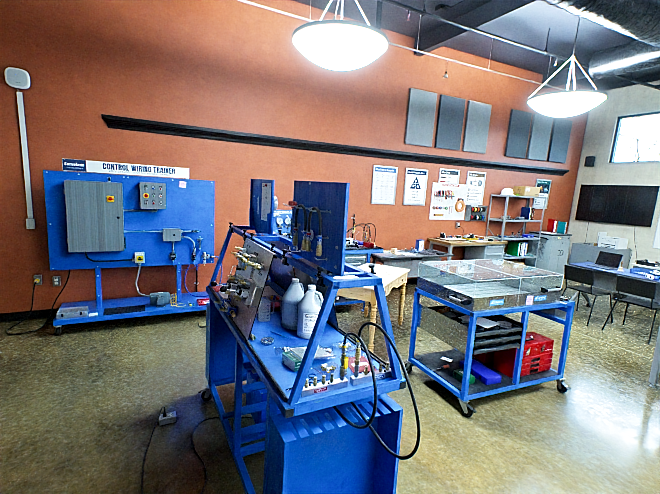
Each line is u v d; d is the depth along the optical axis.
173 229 4.593
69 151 4.450
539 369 3.531
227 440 2.434
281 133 5.569
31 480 2.247
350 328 4.795
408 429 2.864
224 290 2.033
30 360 3.595
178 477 2.299
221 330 3.038
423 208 7.079
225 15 4.966
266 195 2.760
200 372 3.512
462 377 3.258
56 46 4.250
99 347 3.912
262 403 2.325
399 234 6.920
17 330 4.230
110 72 4.504
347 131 6.066
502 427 2.972
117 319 4.670
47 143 4.349
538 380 3.425
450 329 3.225
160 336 4.244
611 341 4.950
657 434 3.051
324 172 6.000
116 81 4.544
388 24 5.895
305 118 5.702
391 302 5.994
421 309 3.570
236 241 5.530
